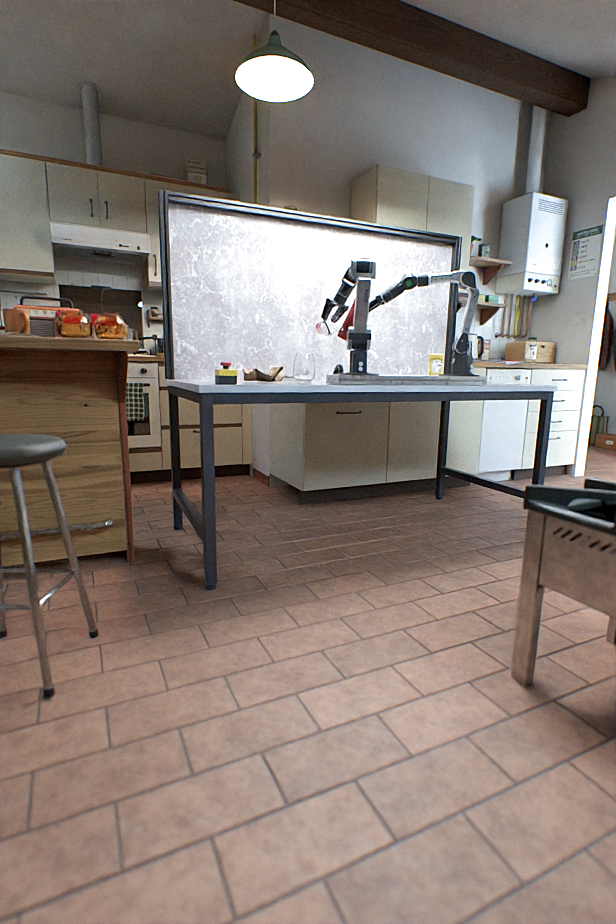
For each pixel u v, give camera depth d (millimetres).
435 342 3034
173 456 2457
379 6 2873
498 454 3615
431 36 3049
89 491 1979
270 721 1171
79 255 3440
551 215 3777
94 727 1142
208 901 774
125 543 2079
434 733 1141
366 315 1915
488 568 2105
